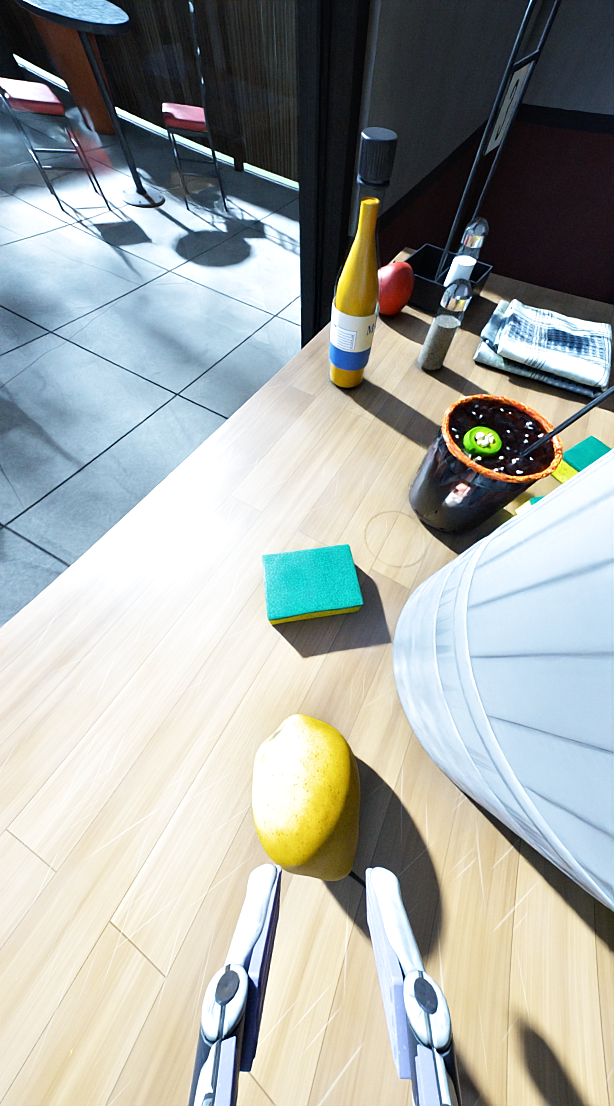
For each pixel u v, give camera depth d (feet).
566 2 3.446
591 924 0.534
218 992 0.250
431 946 0.505
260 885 0.342
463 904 0.528
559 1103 0.464
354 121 1.699
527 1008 0.490
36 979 0.473
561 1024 0.489
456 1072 0.235
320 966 0.487
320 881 0.526
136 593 0.735
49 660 0.655
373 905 0.332
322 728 0.515
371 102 1.685
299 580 0.698
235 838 0.543
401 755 0.617
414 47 1.834
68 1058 0.449
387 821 0.568
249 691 0.652
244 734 0.615
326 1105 0.444
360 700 0.659
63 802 0.553
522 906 0.534
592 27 3.463
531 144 3.998
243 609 0.734
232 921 0.501
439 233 3.869
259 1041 0.458
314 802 0.420
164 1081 0.444
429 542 0.860
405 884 0.533
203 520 0.843
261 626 0.718
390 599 0.772
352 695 0.662
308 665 0.685
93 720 0.610
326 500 0.905
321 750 0.470
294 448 0.995
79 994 0.468
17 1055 0.450
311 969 0.486
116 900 0.505
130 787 0.566
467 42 2.372
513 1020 0.485
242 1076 0.447
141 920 0.497
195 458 0.946
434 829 0.568
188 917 0.500
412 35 1.777
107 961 0.480
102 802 0.555
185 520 0.839
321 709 0.645
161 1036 0.456
